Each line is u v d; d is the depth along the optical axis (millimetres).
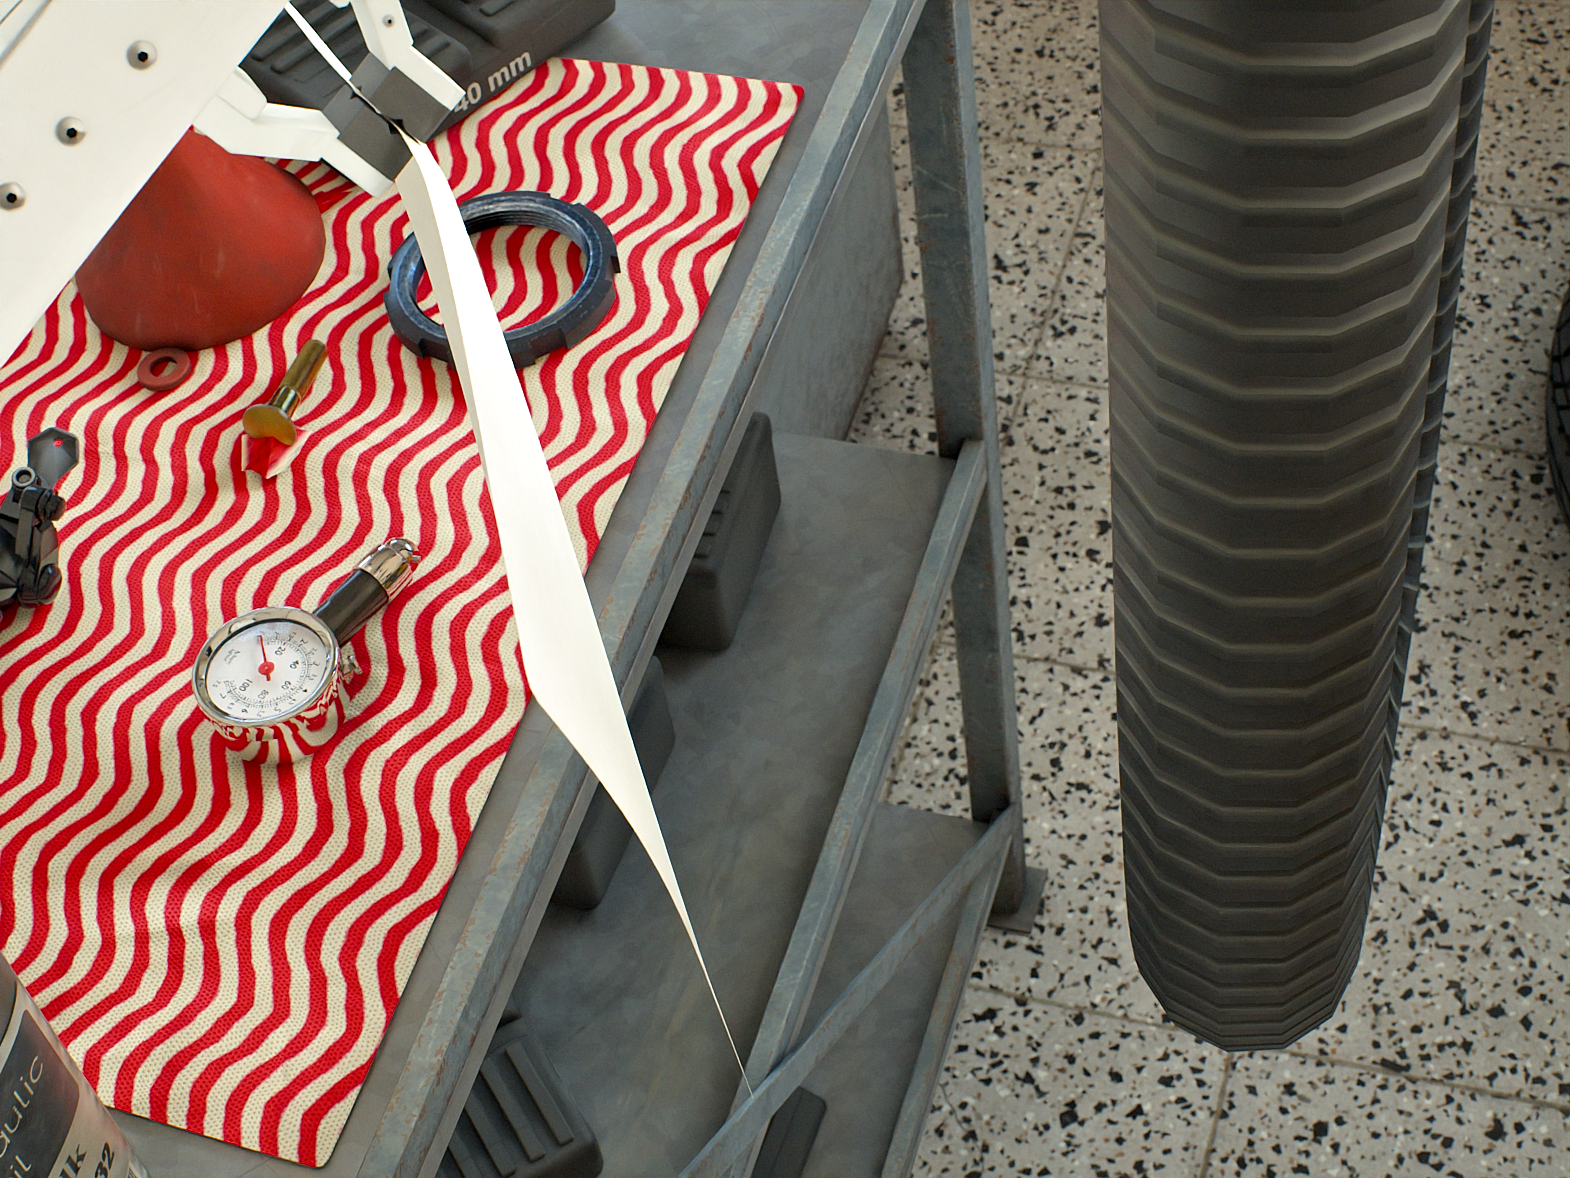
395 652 943
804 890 1309
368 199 1108
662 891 1318
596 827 1280
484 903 846
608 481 985
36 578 959
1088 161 2377
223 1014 850
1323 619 641
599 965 1294
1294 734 679
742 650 1413
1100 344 2224
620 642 911
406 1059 834
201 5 501
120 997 859
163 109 507
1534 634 1974
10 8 490
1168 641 662
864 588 1432
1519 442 2100
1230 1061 1771
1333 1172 1708
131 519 1002
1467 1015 1771
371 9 524
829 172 1068
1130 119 535
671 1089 1244
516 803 895
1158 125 524
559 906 1319
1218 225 536
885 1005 1694
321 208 1103
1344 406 579
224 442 1022
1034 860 1895
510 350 1021
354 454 1009
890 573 1436
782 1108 1623
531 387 1022
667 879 594
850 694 1386
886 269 2163
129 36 499
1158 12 501
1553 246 2240
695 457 963
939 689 2006
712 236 1067
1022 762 1953
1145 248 558
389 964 856
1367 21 489
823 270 1976
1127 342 592
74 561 991
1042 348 2229
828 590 1434
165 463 1019
